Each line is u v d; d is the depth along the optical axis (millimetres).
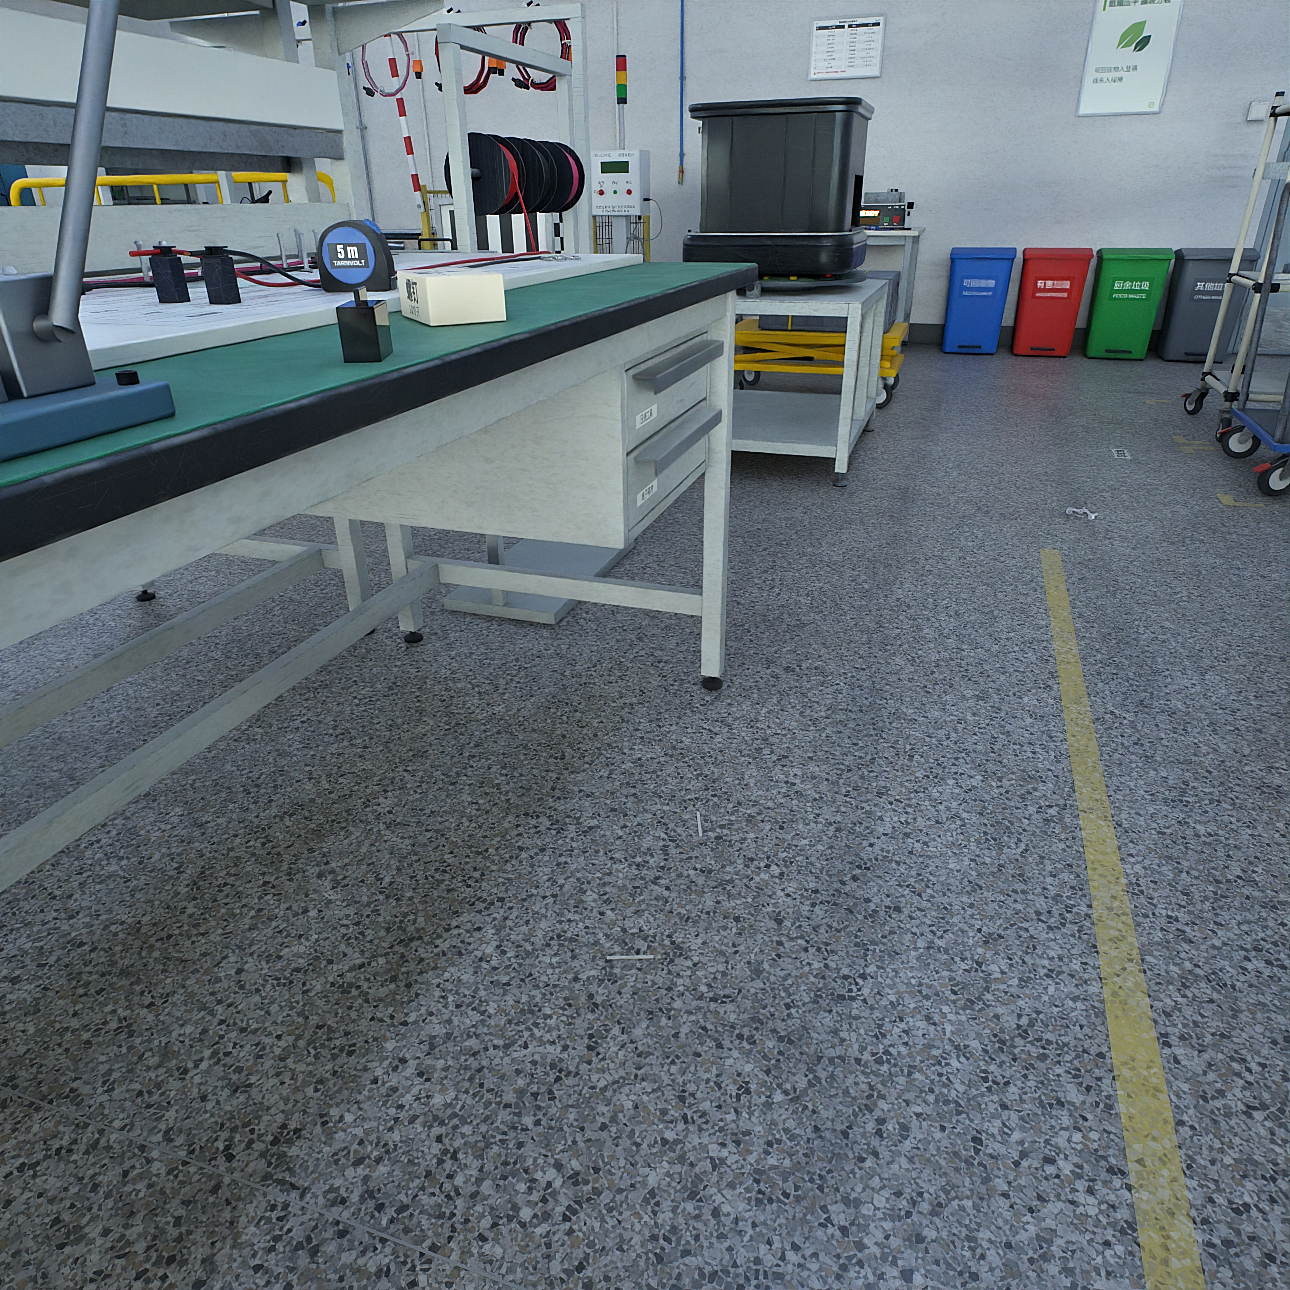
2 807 1493
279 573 1887
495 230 4003
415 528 2748
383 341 701
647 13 5755
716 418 1482
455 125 1691
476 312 789
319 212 1579
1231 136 5071
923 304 5955
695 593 1749
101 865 1358
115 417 427
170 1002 1123
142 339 619
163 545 473
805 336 4148
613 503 1213
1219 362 5208
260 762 1604
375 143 6702
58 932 1234
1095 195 5394
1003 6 5154
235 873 1338
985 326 5510
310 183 1672
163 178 3158
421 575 1860
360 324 802
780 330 4234
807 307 2872
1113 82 5136
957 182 5597
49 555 413
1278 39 4834
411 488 1310
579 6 2171
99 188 5713
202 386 535
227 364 609
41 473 369
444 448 1262
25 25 1051
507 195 1797
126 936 1225
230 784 1544
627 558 2495
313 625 2124
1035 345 5468
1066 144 5334
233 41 1607
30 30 1057
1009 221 5595
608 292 1051
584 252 2421
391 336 727
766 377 4992
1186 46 4969
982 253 5337
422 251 3749
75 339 430
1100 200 5397
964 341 5587
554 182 1972
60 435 402
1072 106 5247
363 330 763
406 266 1291
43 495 367
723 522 1655
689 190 6127
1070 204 5454
